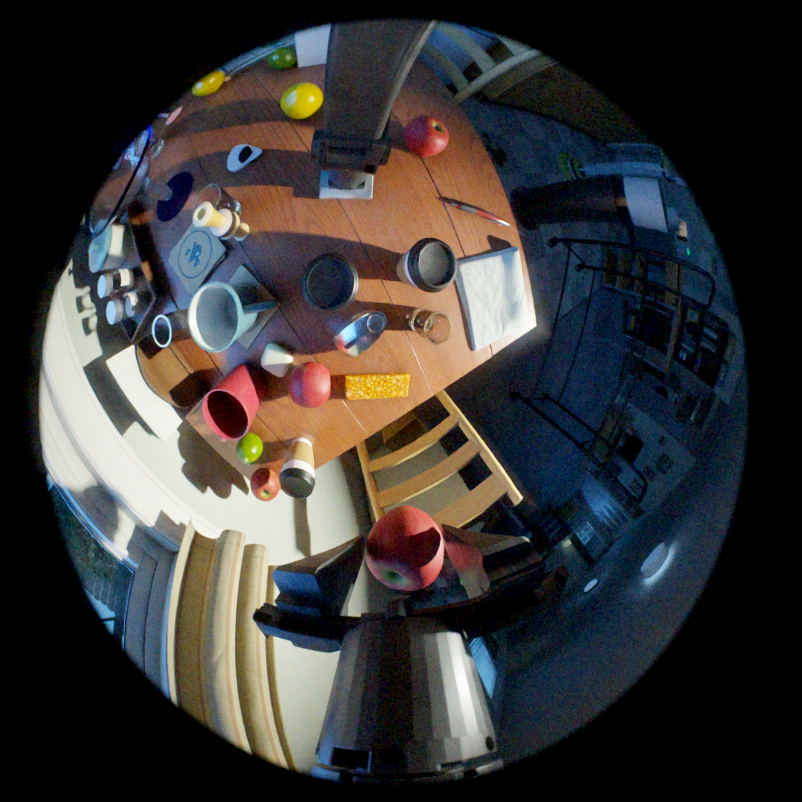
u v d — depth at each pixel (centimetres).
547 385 167.0
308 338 31.0
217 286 17.2
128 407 18.4
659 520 114.5
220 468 40.3
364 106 5.6
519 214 86.8
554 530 321.0
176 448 29.2
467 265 31.1
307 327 30.2
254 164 14.6
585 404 216.3
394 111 14.5
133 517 13.1
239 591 18.6
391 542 13.2
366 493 120.5
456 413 67.5
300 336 30.5
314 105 9.6
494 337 39.6
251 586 19.7
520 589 6.2
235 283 22.9
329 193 20.4
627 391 234.4
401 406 41.8
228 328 23.6
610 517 331.9
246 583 19.8
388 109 6.1
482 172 22.9
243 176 15.0
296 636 5.8
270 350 28.1
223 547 20.3
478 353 40.8
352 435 41.9
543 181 75.8
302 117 11.3
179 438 31.0
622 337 185.9
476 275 32.4
